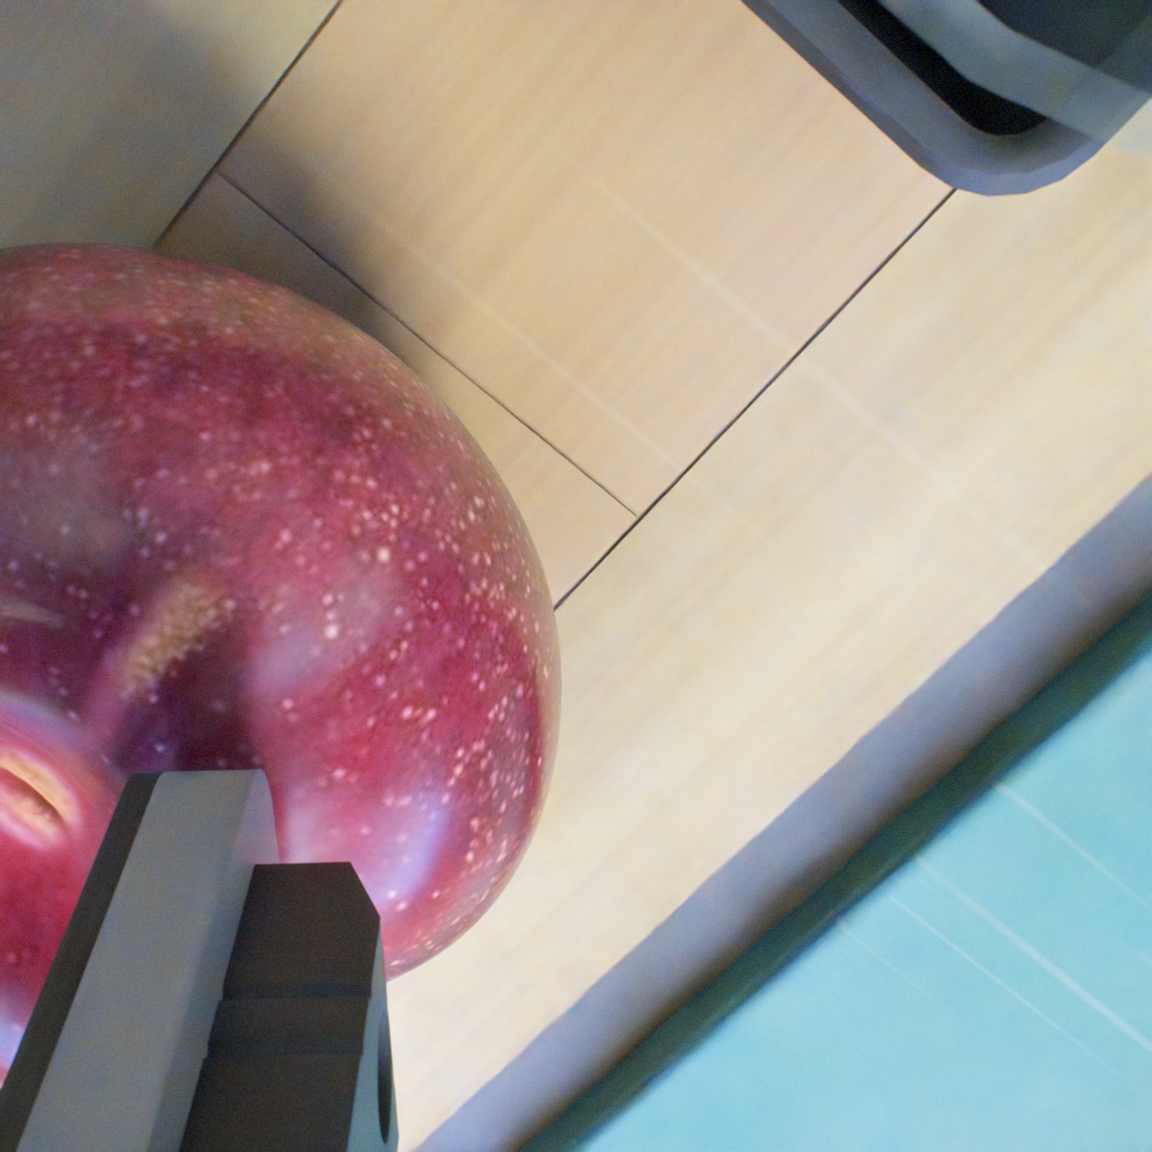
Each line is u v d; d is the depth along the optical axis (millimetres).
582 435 144
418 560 108
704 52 131
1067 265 135
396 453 110
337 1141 76
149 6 132
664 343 140
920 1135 162
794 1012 157
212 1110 77
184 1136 76
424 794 109
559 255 138
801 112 132
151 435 102
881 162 133
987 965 154
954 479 143
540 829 160
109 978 79
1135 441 141
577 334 140
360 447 108
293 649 103
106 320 106
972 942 153
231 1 131
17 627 101
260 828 97
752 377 141
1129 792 146
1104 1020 155
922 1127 161
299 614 103
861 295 137
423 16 131
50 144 136
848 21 87
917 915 152
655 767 156
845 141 133
